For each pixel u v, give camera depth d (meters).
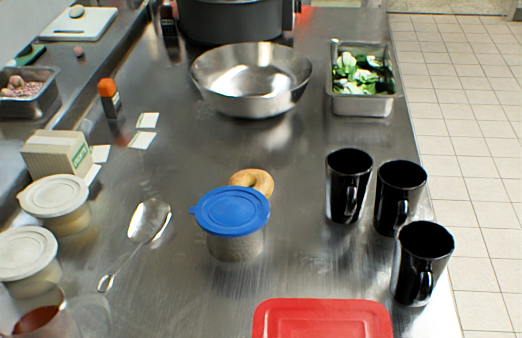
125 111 1.102
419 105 2.936
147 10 1.515
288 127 1.057
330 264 0.766
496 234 2.126
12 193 0.867
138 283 0.736
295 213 0.853
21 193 0.799
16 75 1.188
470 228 2.153
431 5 4.175
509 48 3.542
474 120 2.814
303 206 0.867
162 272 0.752
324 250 0.788
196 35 1.312
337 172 0.744
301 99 1.146
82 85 1.125
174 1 1.568
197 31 1.300
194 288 0.729
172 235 0.811
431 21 3.911
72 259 0.771
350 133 1.041
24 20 0.896
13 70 1.180
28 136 1.081
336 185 0.764
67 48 1.419
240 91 1.159
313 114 1.097
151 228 0.814
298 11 1.370
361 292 0.725
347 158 0.805
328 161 0.784
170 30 1.392
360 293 0.724
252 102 0.970
